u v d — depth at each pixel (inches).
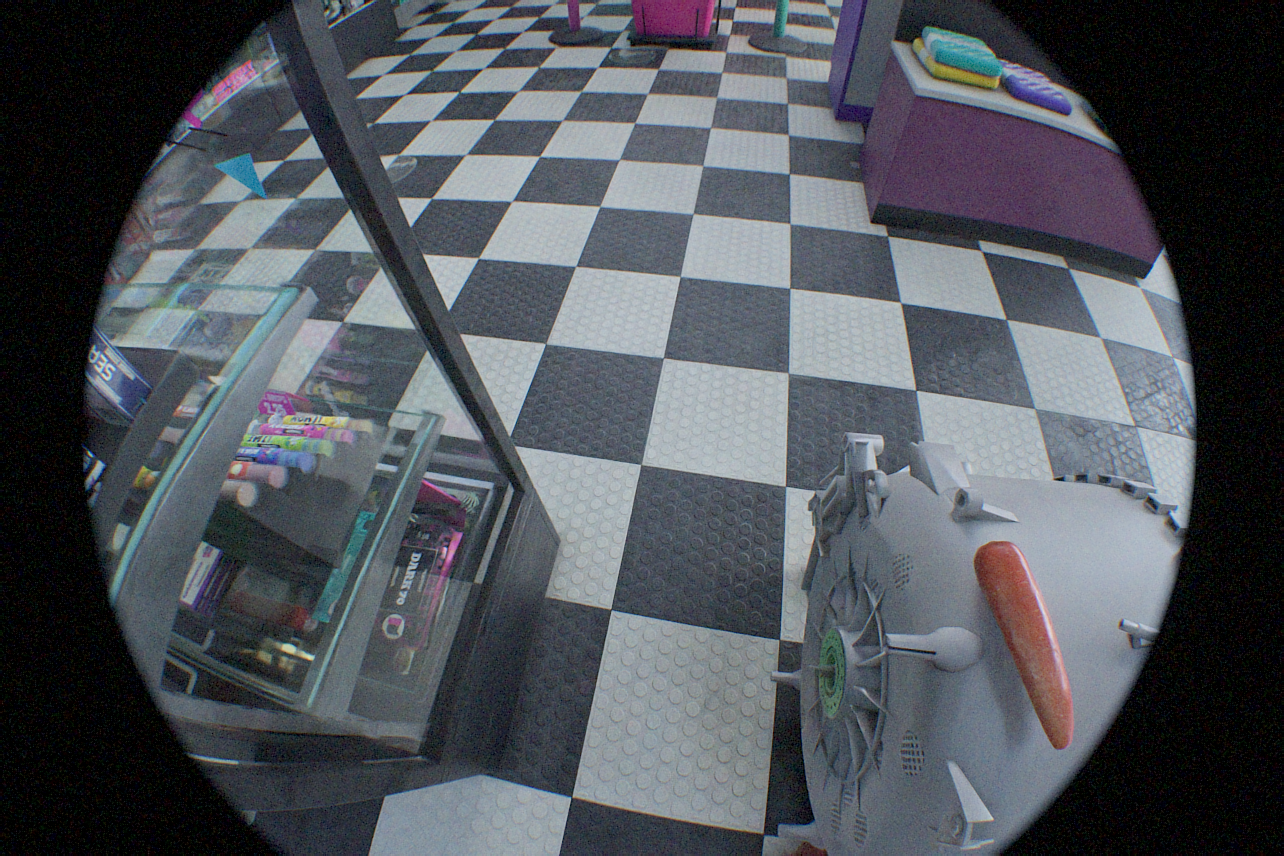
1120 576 13.81
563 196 61.35
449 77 87.40
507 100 79.14
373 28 97.42
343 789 13.25
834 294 50.04
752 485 38.51
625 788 27.75
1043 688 11.21
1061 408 41.52
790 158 65.29
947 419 41.27
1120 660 12.16
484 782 27.99
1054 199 48.16
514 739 29.36
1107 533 15.31
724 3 109.82
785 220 57.22
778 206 58.84
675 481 38.91
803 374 44.40
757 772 27.95
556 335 48.02
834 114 72.65
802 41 91.20
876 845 14.79
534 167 65.74
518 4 115.88
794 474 38.92
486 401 20.60
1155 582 13.40
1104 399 41.92
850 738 19.09
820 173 63.05
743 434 41.11
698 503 37.82
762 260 53.24
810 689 26.05
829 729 22.73
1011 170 47.09
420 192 63.75
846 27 67.03
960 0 44.04
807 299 49.72
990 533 15.65
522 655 30.61
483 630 23.61
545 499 38.41
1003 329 46.98
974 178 49.06
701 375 44.71
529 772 28.31
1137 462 38.06
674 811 26.98
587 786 27.85
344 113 10.26
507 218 59.17
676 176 63.12
